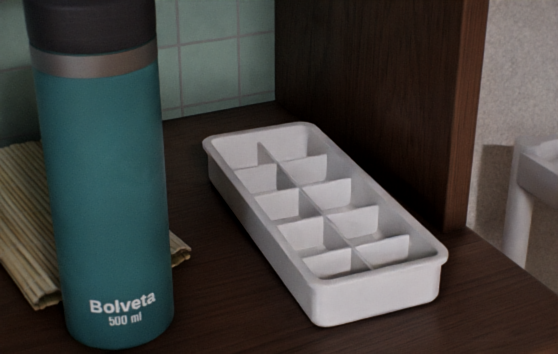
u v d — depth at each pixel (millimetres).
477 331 596
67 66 485
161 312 577
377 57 743
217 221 722
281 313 612
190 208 740
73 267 548
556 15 1105
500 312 615
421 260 601
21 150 800
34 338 585
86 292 552
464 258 676
